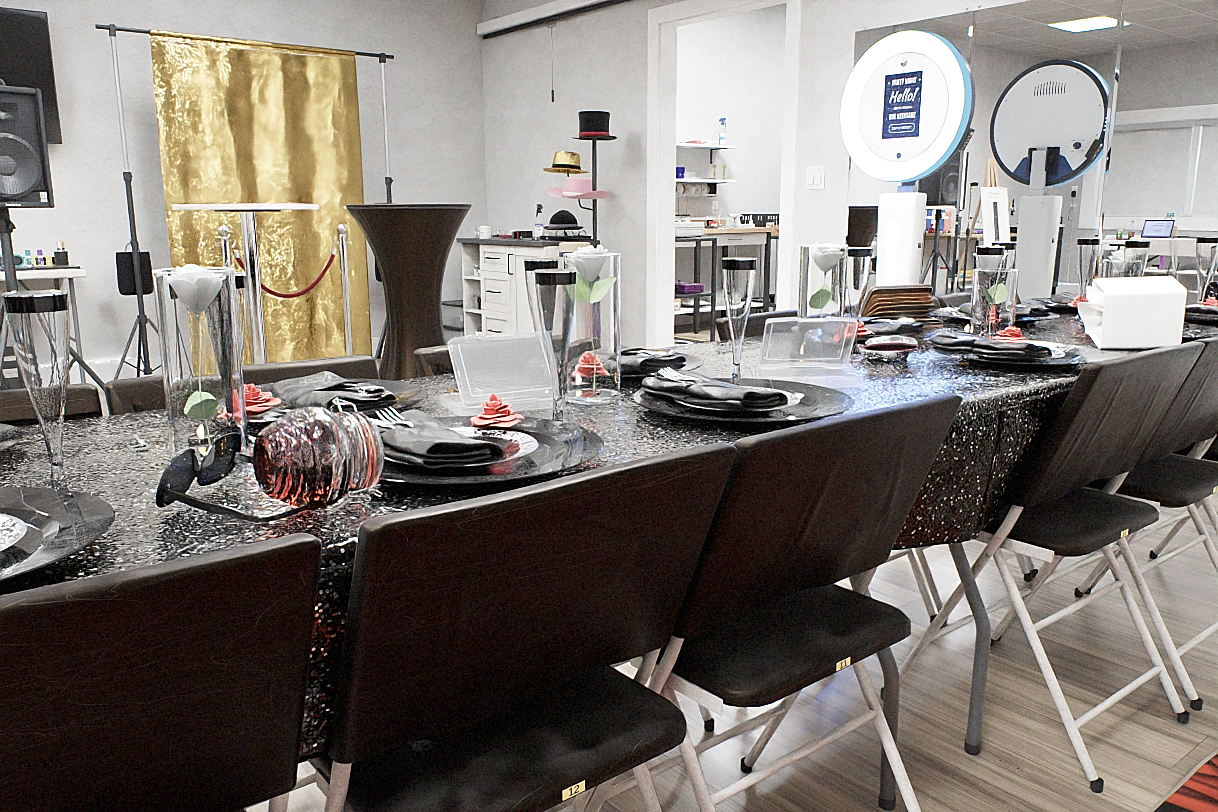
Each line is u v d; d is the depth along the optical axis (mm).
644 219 5861
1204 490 2061
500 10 6786
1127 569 2788
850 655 1309
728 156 8777
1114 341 2034
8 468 1130
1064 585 2672
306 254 6066
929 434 1331
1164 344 2009
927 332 2199
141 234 5803
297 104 5881
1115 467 1914
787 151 4893
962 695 2070
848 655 1307
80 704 700
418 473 1085
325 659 886
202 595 718
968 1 4046
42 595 649
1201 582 2690
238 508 977
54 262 5345
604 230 6183
